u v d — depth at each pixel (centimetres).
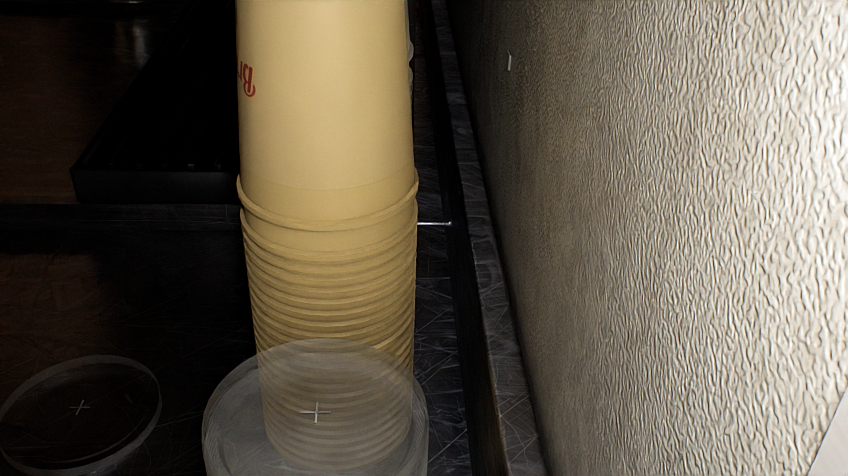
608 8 24.2
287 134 33.0
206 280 58.7
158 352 51.9
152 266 60.0
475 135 60.0
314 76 31.6
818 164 12.4
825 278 12.2
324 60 31.4
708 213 16.7
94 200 62.3
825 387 12.2
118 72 89.7
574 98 28.5
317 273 36.5
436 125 75.8
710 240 16.6
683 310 18.1
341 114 32.6
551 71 32.5
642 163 21.0
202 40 94.0
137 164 61.3
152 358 51.4
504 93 45.4
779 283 13.7
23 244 62.0
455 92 64.9
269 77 32.1
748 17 14.9
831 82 12.1
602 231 24.8
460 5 72.4
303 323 38.1
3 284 57.6
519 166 40.2
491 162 50.9
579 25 27.8
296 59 31.3
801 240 12.9
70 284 57.8
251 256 38.0
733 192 15.5
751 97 14.7
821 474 12.0
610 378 23.9
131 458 44.4
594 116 25.8
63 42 97.5
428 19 90.6
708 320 16.7
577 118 28.1
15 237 62.8
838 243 11.9
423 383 50.1
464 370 48.4
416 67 96.6
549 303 32.8
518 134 40.6
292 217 35.0
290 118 32.7
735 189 15.4
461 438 46.3
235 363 51.2
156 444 45.3
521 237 39.6
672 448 18.7
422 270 60.5
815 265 12.5
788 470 13.3
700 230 17.1
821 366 12.3
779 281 13.7
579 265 27.7
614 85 23.5
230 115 76.3
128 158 68.3
